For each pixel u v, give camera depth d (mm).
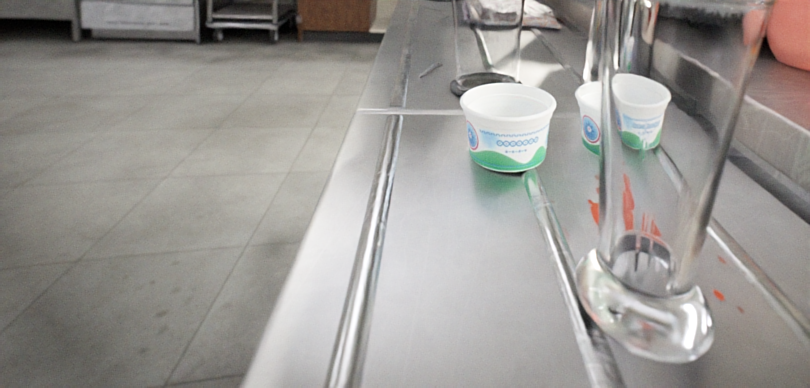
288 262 1470
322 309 240
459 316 239
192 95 2615
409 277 260
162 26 3420
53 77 2795
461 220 307
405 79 543
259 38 3727
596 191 351
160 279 1412
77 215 1672
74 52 3209
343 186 336
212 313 1306
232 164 1970
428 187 340
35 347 1238
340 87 2822
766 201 364
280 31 3963
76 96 2561
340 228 294
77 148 2072
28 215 1677
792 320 258
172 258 1485
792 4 517
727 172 399
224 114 2406
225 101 2556
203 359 1193
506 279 263
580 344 230
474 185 346
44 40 3420
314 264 267
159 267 1453
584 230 308
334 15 3670
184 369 1172
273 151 2076
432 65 606
